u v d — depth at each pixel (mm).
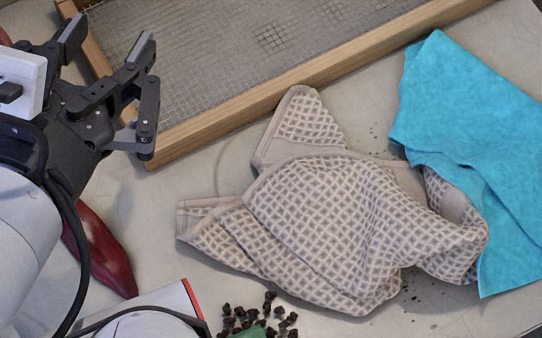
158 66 998
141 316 640
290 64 984
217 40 1009
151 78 772
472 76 968
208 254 901
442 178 894
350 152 925
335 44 993
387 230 849
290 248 882
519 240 907
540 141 938
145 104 757
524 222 905
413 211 853
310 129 956
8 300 644
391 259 860
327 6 1022
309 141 951
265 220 896
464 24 1010
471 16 1013
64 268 913
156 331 568
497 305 889
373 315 888
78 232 691
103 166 954
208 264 911
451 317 885
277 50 1002
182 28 1015
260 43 995
